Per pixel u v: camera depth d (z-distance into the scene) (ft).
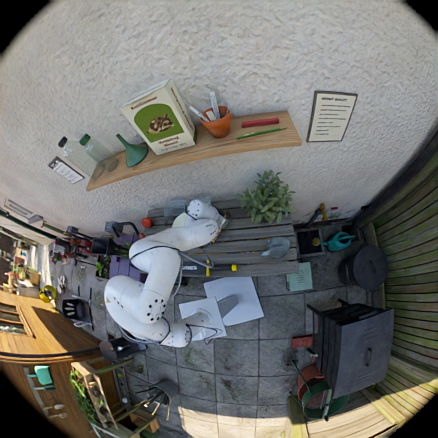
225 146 1.363
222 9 0.524
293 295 4.401
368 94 0.995
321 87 1.099
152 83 1.088
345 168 2.234
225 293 4.872
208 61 0.961
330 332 2.239
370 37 0.422
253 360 3.750
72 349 2.966
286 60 0.916
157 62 0.903
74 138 1.433
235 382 3.453
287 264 2.333
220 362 3.904
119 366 3.419
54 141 1.338
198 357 4.094
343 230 5.205
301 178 2.582
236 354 3.952
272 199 2.036
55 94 0.766
